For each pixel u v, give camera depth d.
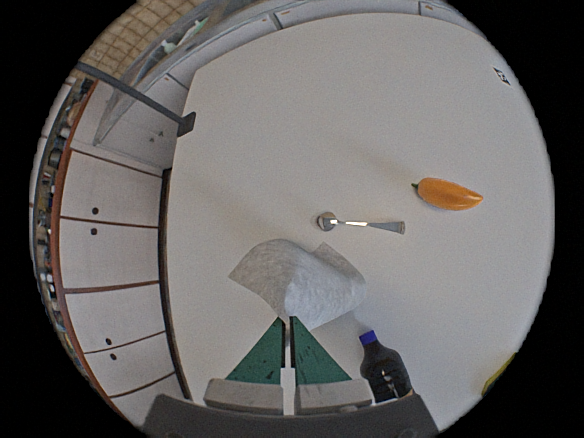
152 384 0.920
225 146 0.361
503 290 0.155
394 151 0.247
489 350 0.139
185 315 0.354
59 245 0.554
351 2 0.291
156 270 1.319
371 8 0.298
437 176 0.221
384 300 0.229
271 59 0.356
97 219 0.870
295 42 0.341
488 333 0.151
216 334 0.319
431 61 0.228
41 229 0.525
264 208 0.310
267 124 0.331
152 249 1.311
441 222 0.214
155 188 1.377
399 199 0.239
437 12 0.201
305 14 0.354
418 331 0.204
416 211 0.229
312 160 0.291
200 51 0.453
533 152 0.130
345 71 0.288
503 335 0.131
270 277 0.120
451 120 0.215
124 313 0.951
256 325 0.291
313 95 0.305
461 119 0.208
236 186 0.337
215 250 0.338
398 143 0.246
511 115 0.156
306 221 0.283
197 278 0.348
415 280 0.218
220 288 0.325
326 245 0.266
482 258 0.182
